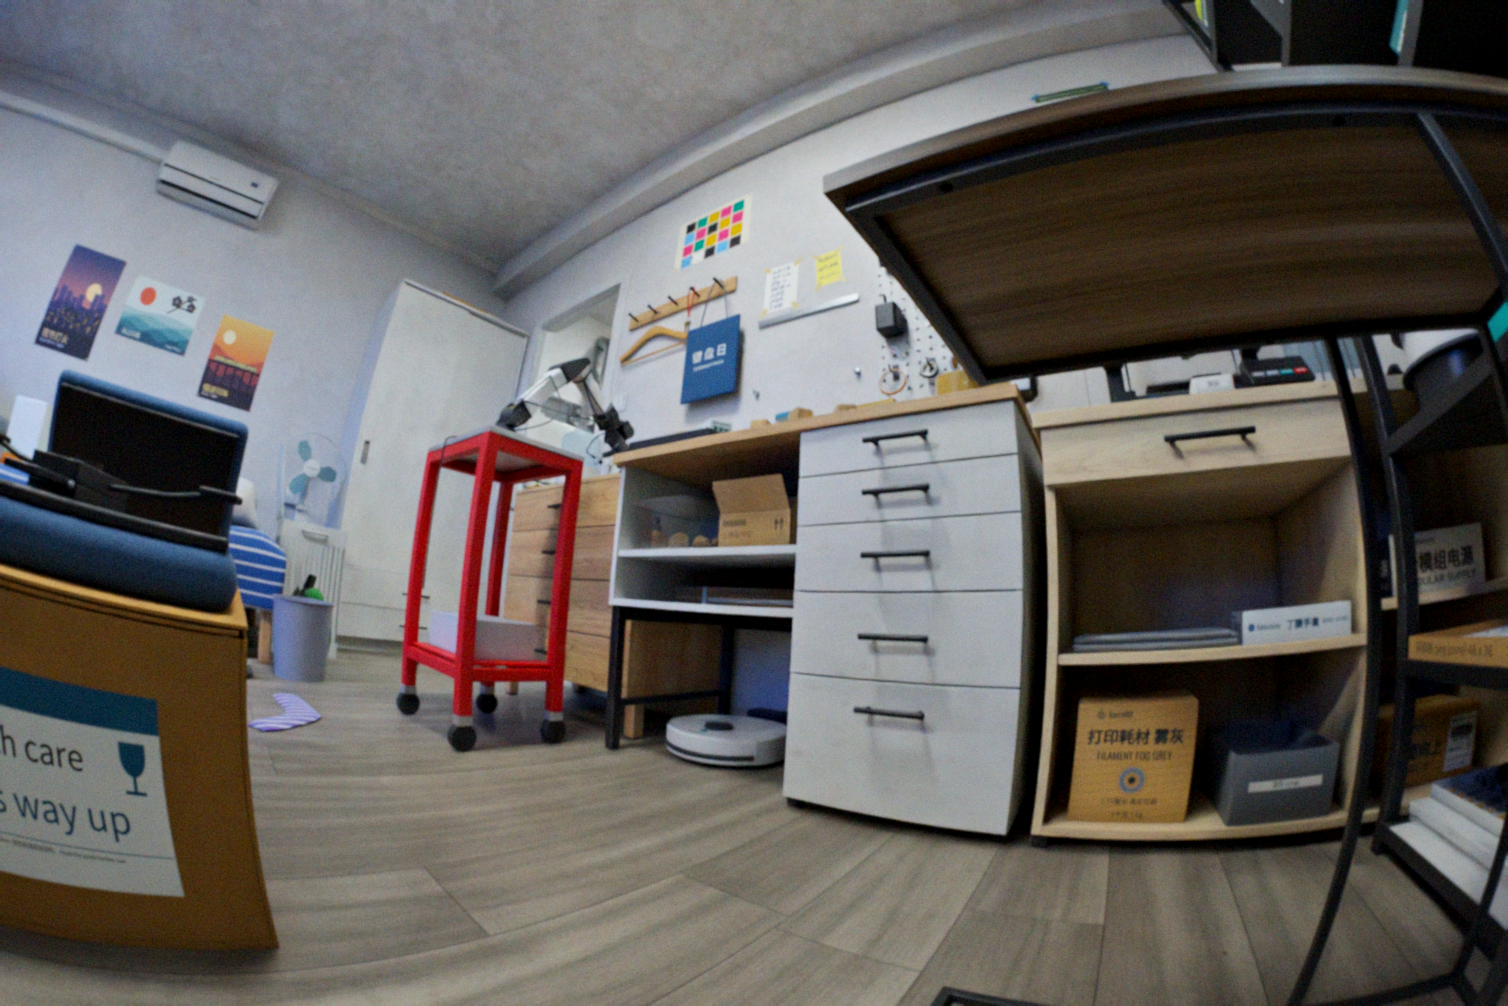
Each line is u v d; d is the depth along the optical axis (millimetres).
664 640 1591
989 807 747
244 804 284
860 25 1684
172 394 1723
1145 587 1091
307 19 1236
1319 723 580
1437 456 508
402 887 459
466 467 1523
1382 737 428
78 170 914
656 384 2315
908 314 1640
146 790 206
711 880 645
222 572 340
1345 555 547
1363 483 252
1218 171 197
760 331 2023
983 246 316
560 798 903
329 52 1472
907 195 266
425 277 3071
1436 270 160
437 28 1546
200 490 472
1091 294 345
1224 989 237
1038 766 1053
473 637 1137
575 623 1641
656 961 432
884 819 906
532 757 1138
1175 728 644
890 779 858
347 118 1922
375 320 2749
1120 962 350
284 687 1173
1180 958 317
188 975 147
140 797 199
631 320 2516
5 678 108
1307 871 359
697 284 2310
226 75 1304
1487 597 328
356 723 1068
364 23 1389
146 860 180
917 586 915
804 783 950
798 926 527
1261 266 256
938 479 933
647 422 2294
